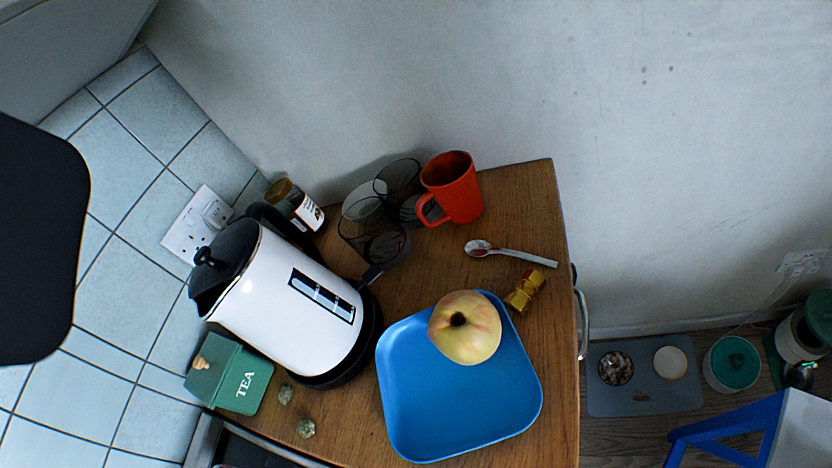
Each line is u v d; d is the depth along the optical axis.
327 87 0.459
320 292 0.355
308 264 0.361
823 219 0.377
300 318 0.330
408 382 0.356
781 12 0.187
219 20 0.373
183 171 0.488
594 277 0.745
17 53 0.129
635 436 0.780
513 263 0.396
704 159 0.398
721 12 0.227
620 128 0.408
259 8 0.357
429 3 0.331
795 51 0.210
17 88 0.164
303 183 0.665
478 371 0.327
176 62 0.439
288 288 0.318
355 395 0.377
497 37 0.350
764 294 0.636
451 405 0.316
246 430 0.425
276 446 0.380
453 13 0.336
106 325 0.342
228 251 0.295
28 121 0.232
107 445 0.298
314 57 0.417
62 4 0.136
